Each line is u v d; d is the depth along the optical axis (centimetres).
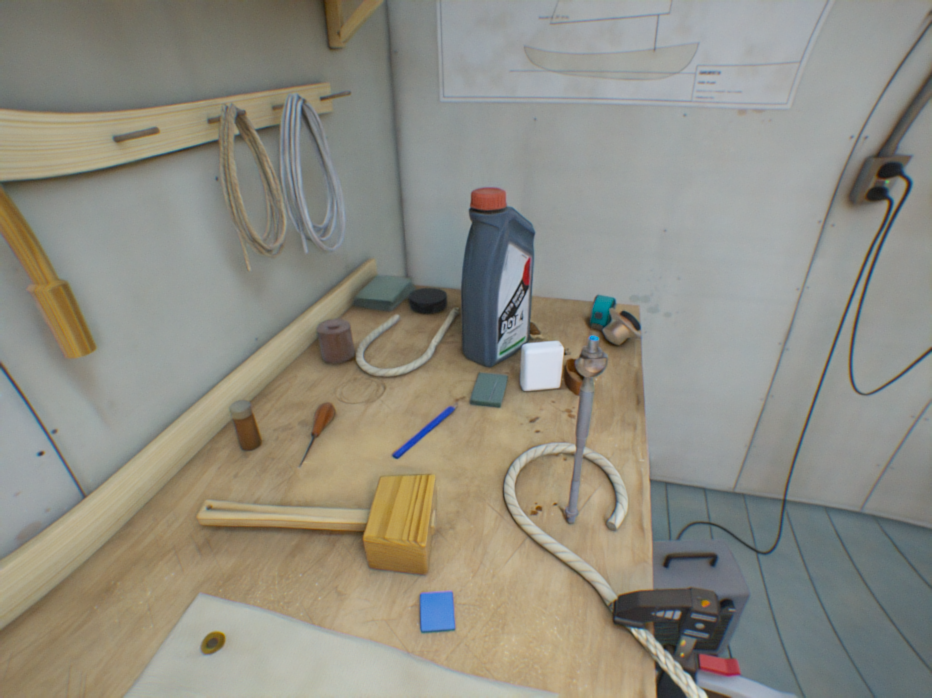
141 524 72.5
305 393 100.6
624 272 157.1
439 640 57.7
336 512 69.1
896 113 121.4
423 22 136.9
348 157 128.2
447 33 136.6
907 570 160.6
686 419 177.2
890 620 148.0
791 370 158.3
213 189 85.1
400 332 121.7
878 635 143.9
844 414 160.7
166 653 56.5
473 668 54.8
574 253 158.3
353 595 62.8
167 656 56.2
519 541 69.5
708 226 144.1
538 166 148.2
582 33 128.4
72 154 59.4
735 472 182.7
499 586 63.6
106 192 66.0
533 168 148.9
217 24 80.7
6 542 61.2
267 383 103.1
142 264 73.1
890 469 166.2
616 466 81.5
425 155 155.3
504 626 59.0
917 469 164.0
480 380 101.2
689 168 137.9
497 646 56.9
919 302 139.4
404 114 150.8
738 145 131.8
